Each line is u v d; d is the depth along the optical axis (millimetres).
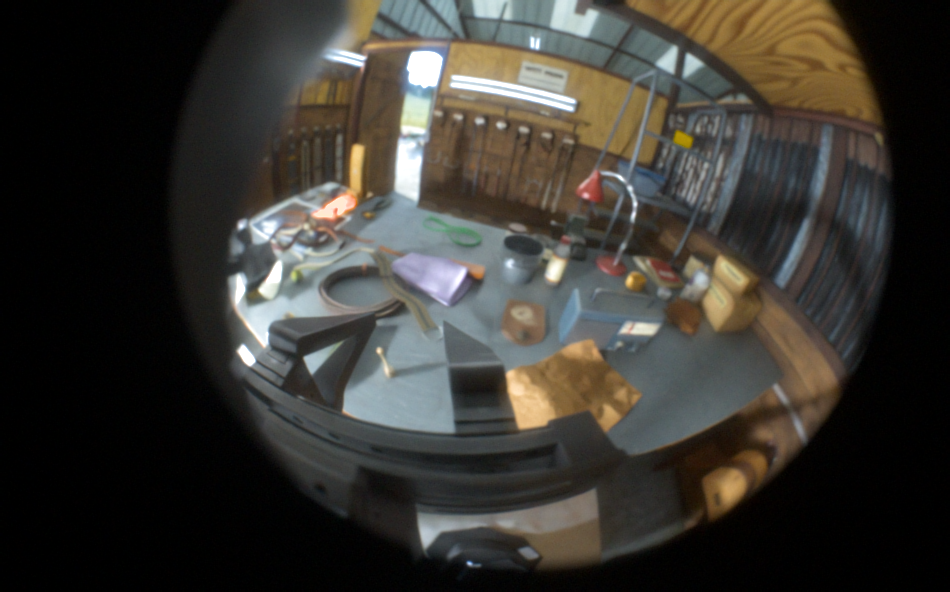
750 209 917
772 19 193
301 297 369
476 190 2323
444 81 1939
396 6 1919
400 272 615
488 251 914
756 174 888
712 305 716
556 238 2492
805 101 369
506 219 2426
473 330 526
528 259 704
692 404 334
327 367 60
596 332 504
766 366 379
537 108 1890
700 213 1392
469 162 2224
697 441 502
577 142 2113
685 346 561
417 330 467
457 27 4000
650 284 931
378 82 2186
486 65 1888
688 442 551
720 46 540
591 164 2204
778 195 702
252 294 236
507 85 1859
